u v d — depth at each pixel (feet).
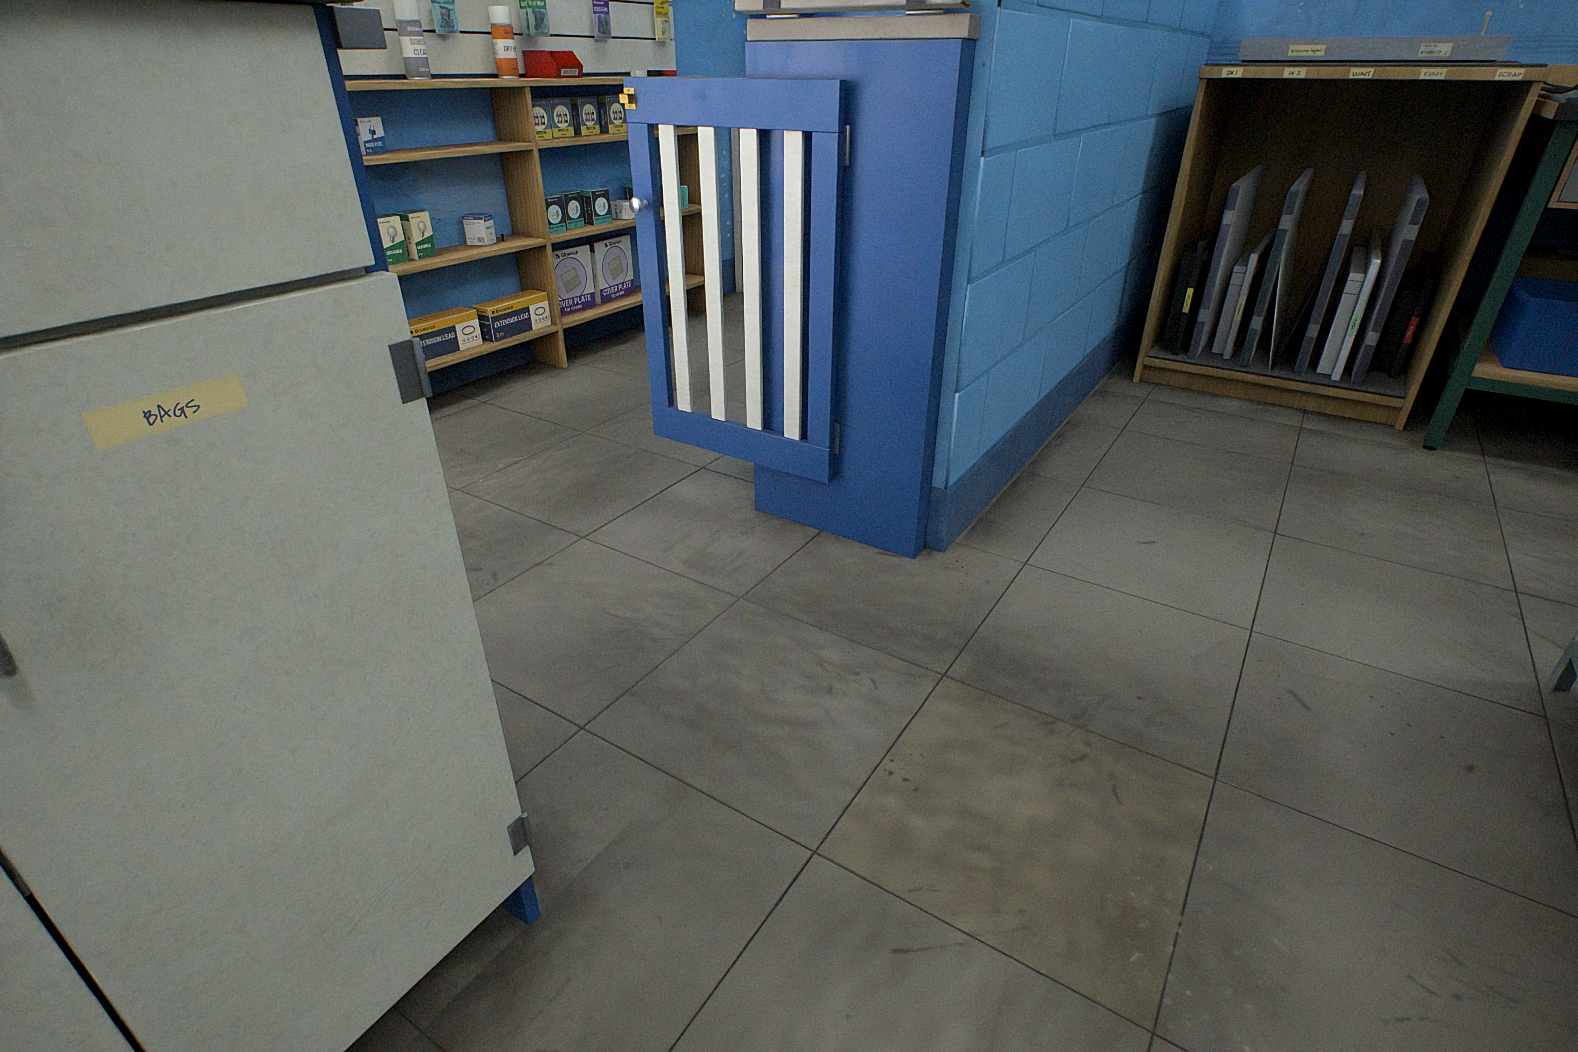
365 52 6.491
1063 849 3.348
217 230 1.536
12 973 1.583
